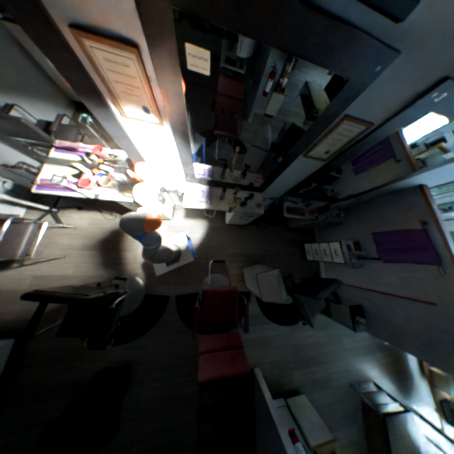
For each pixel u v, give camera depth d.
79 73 0.557
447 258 1.209
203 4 0.393
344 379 2.079
